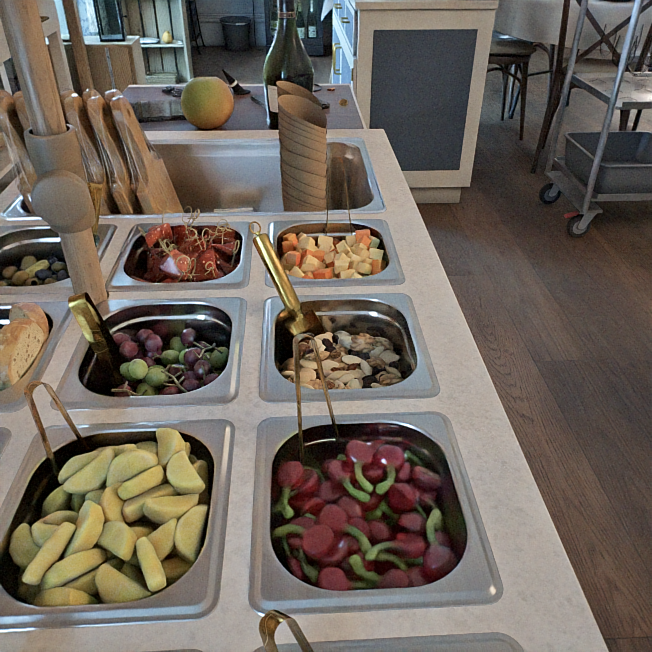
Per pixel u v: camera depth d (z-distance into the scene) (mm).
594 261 2416
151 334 636
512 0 3240
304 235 819
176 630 370
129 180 887
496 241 2553
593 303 2164
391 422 514
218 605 383
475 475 471
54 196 550
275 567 400
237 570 403
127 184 875
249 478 467
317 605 382
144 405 531
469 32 2432
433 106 2586
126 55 2800
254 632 369
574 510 1430
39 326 602
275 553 432
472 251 2479
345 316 682
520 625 374
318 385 605
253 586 392
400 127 2628
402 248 776
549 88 4196
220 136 1135
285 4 1109
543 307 2141
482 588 389
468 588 389
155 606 378
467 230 2636
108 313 643
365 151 1066
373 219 836
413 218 849
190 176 1131
